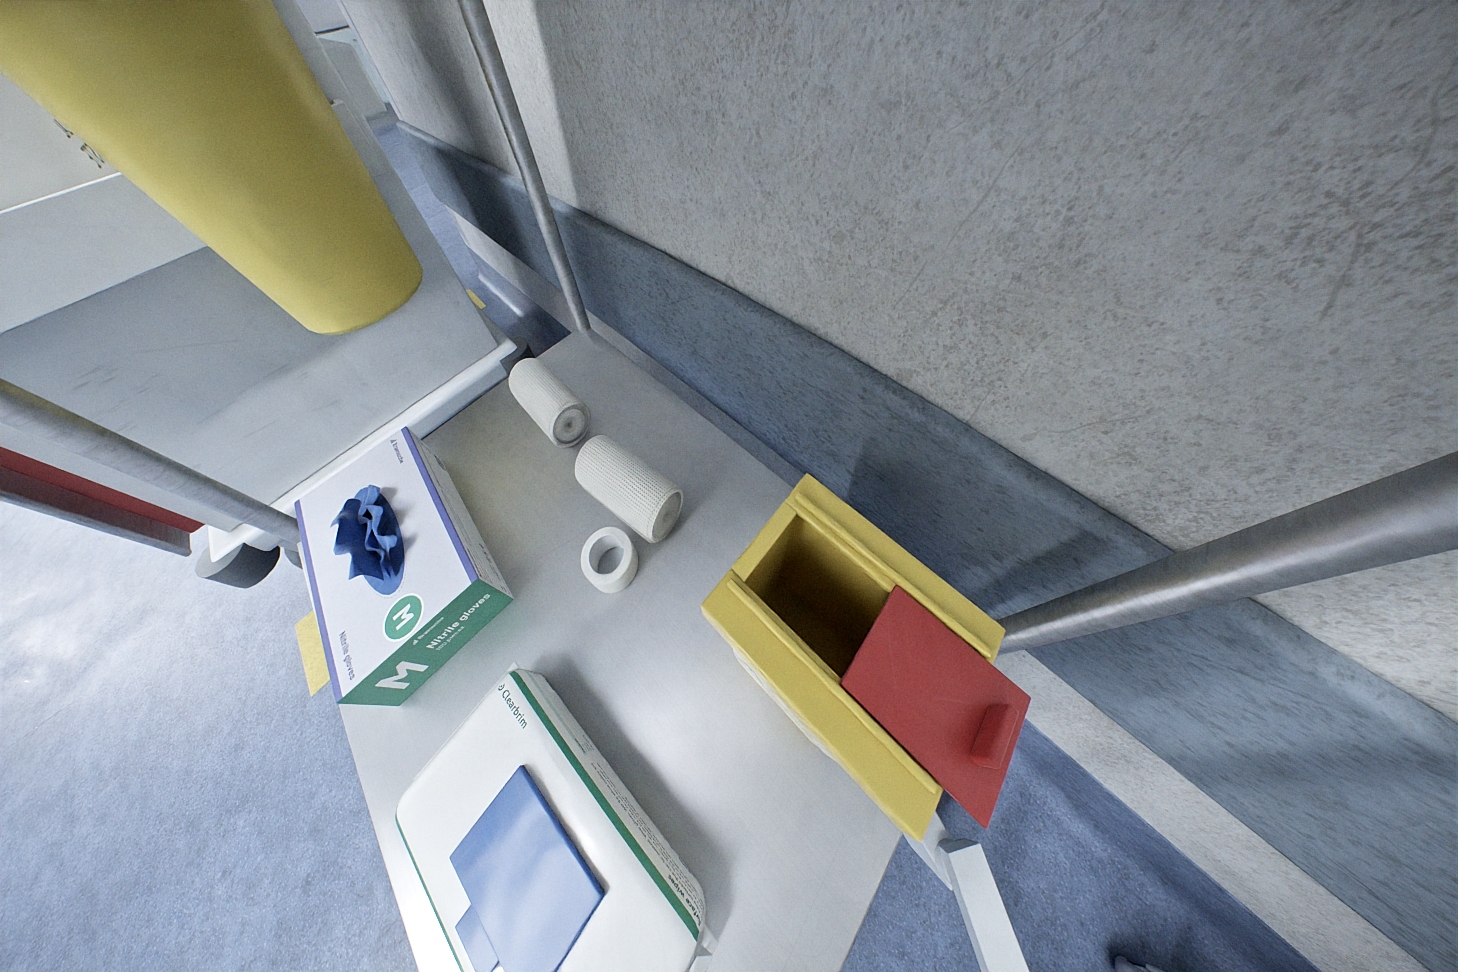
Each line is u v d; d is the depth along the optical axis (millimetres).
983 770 127
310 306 304
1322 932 269
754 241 302
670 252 392
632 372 442
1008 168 164
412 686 264
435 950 198
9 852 448
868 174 210
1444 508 79
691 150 291
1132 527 207
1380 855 188
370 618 245
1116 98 130
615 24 269
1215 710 215
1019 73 144
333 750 504
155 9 179
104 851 447
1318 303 122
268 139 232
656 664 275
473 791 197
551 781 199
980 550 288
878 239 228
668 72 262
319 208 269
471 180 653
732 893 207
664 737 250
